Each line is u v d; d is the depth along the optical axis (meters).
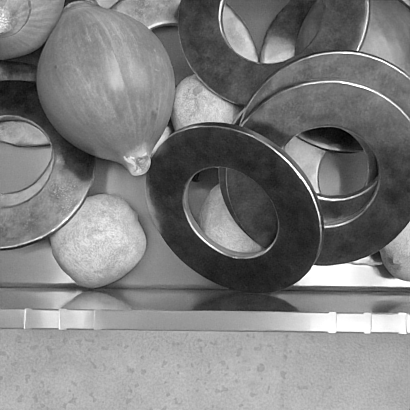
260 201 0.487
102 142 0.482
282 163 0.458
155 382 0.546
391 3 0.493
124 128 0.477
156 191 0.505
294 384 0.545
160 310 0.386
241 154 0.467
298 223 0.472
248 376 0.546
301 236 0.476
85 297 0.461
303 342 0.546
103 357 0.547
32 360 0.548
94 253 0.510
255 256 0.497
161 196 0.505
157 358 0.547
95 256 0.510
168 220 0.512
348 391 0.545
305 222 0.470
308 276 0.546
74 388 0.547
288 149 0.546
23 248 0.549
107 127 0.476
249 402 0.545
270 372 0.546
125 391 0.546
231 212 0.500
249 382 0.546
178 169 0.490
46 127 0.529
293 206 0.468
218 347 0.547
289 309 0.397
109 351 0.547
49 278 0.548
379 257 0.542
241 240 0.510
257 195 0.486
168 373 0.546
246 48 0.546
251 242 0.511
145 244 0.525
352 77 0.464
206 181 0.550
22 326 0.386
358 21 0.476
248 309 0.395
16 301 0.428
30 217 0.511
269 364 0.546
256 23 0.554
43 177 0.547
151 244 0.548
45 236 0.509
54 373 0.547
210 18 0.498
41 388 0.547
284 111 0.468
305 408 0.544
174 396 0.546
